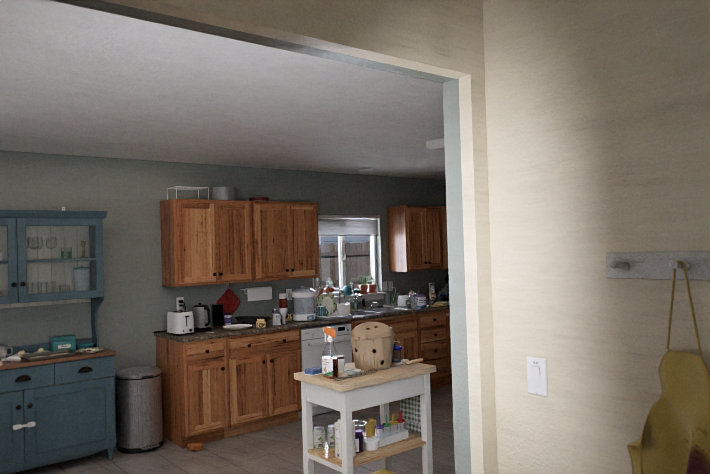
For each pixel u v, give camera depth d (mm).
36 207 4878
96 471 4547
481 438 1922
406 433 3601
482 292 1939
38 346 4836
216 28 1469
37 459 4440
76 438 4615
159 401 5067
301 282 6433
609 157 1651
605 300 1666
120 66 2717
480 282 1934
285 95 3311
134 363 5325
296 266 6021
